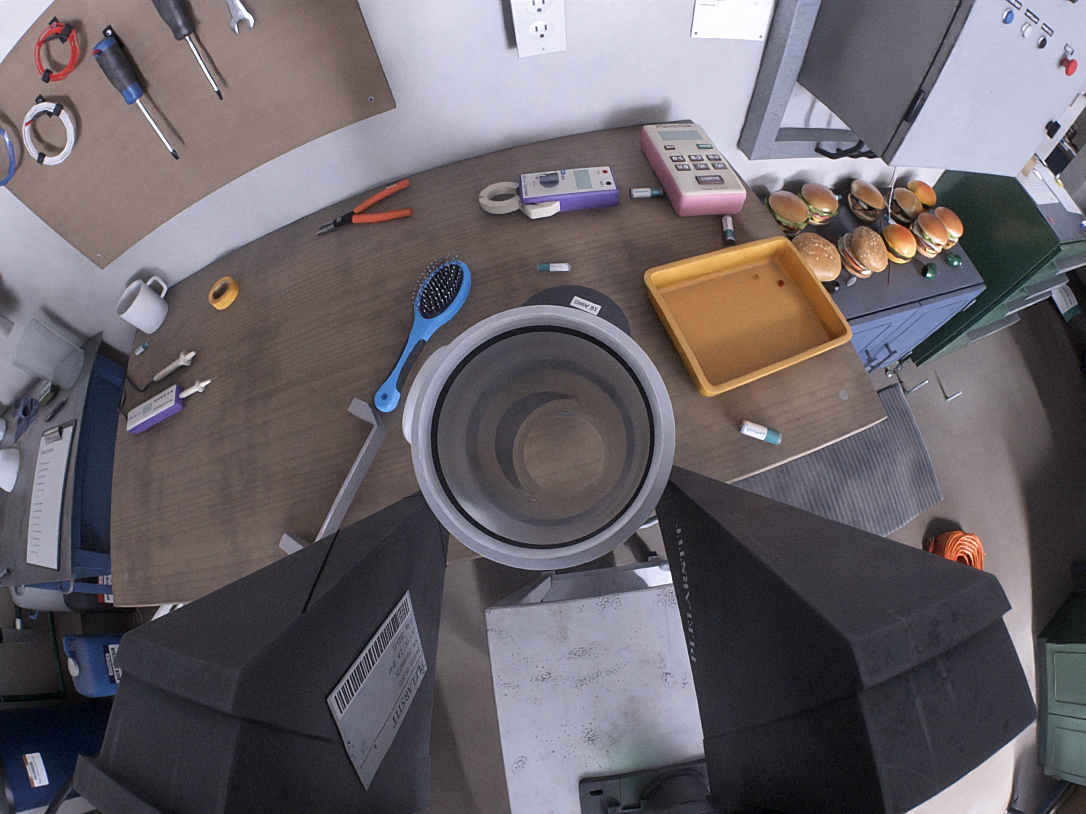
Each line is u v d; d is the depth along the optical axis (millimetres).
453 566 1219
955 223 685
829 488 1165
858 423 406
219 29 277
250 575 57
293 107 427
